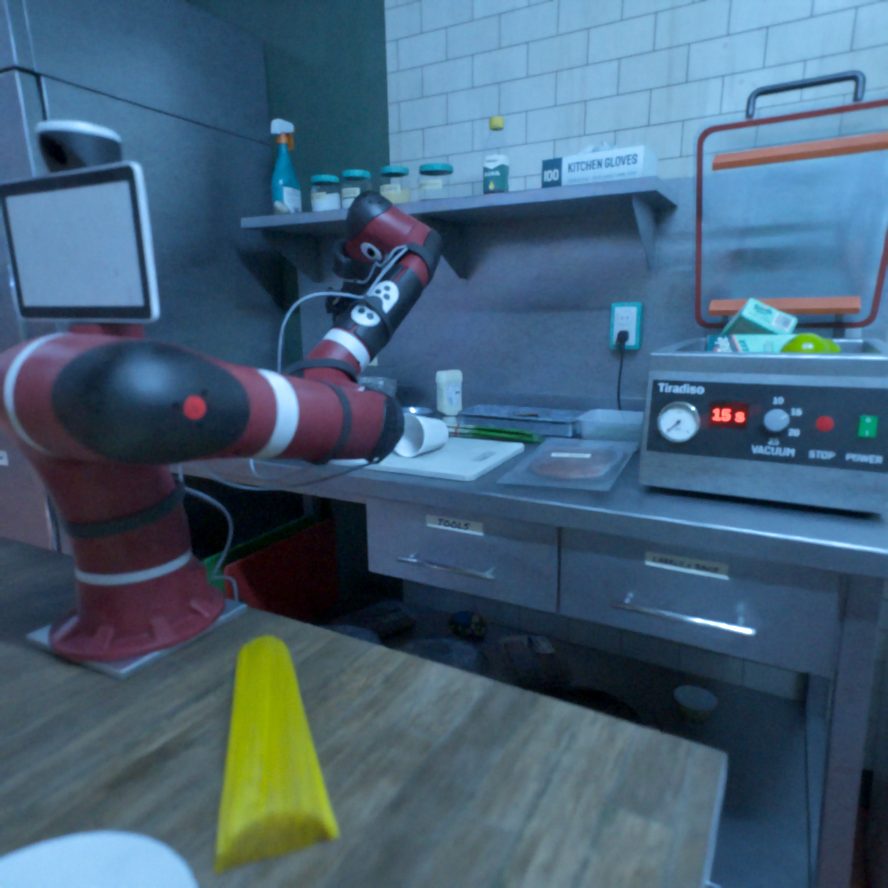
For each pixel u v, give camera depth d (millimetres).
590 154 1372
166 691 725
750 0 1367
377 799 563
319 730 653
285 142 1817
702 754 615
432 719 667
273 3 1920
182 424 612
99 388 580
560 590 1085
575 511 1020
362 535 2155
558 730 648
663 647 1725
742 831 1181
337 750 624
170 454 628
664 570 992
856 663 908
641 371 1610
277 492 2178
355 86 1843
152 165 1667
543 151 1624
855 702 919
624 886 480
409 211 1536
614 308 1575
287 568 1822
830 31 1315
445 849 512
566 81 1567
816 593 897
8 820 554
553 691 1488
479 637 1831
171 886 469
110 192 693
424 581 1220
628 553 1015
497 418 1605
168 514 815
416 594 2093
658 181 1279
